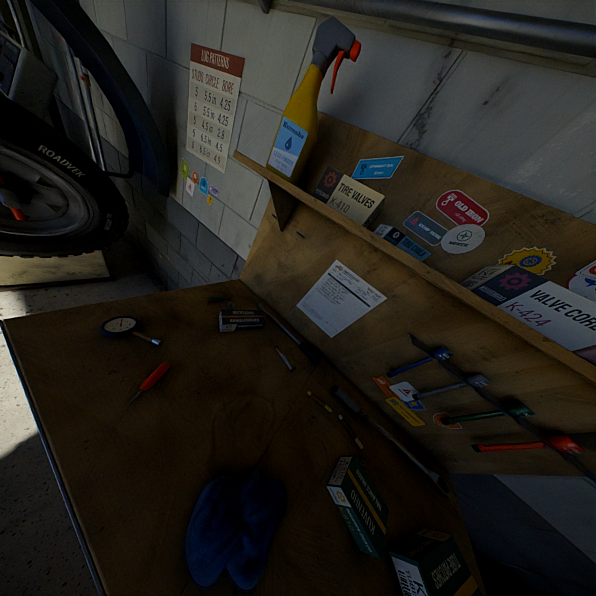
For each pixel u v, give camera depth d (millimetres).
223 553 204
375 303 469
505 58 266
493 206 297
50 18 547
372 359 532
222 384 390
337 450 402
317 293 567
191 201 859
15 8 983
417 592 260
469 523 571
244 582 200
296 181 414
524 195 297
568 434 337
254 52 466
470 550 375
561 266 278
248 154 583
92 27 463
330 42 283
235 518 227
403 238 292
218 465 286
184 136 734
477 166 315
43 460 605
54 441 228
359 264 459
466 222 322
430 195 337
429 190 336
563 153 264
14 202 589
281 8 404
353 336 544
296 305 639
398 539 328
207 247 915
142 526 212
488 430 416
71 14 433
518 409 339
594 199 262
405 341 458
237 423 346
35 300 959
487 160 307
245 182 628
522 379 350
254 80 491
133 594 181
